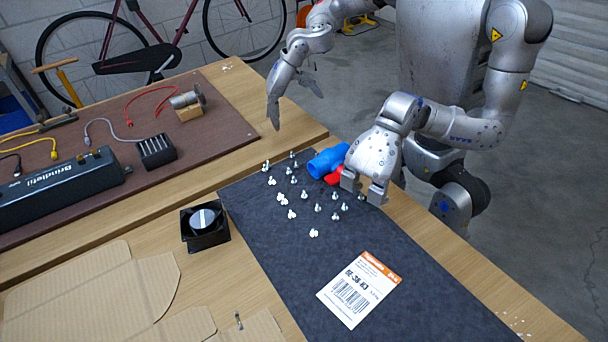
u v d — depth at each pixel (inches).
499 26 22.90
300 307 22.25
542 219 63.07
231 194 30.39
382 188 24.52
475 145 25.82
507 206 65.99
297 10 125.99
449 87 27.72
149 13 107.41
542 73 92.82
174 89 45.16
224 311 22.80
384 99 97.23
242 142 35.22
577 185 67.85
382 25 135.12
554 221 62.50
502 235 61.54
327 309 21.95
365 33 131.37
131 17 101.94
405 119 23.66
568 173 70.31
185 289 24.29
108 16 89.77
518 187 69.07
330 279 23.43
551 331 19.82
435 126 25.45
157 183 32.54
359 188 27.00
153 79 97.10
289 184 30.50
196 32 117.02
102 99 112.55
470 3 23.98
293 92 105.44
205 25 102.74
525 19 21.70
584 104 85.89
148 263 26.09
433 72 27.93
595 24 78.86
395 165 23.49
